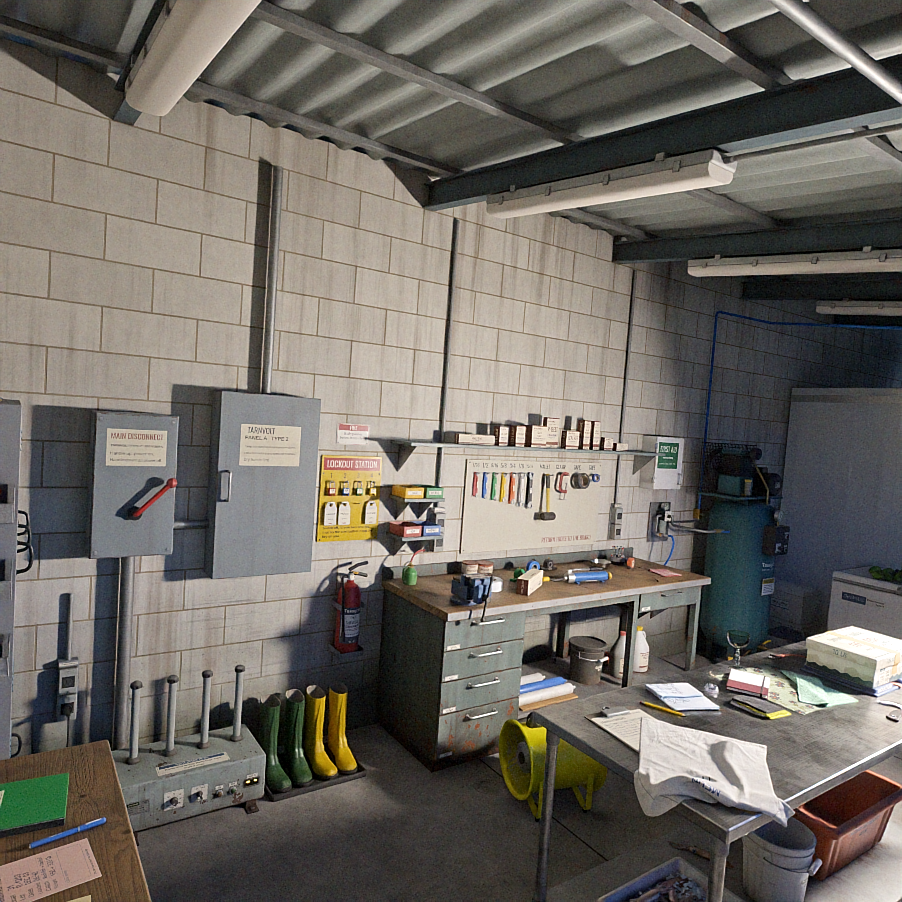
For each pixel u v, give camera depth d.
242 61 2.518
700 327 5.262
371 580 3.747
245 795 2.938
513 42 2.106
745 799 1.694
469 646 3.353
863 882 2.398
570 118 2.674
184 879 2.488
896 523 5.326
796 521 6.003
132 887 1.268
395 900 2.456
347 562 3.651
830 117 1.894
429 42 2.185
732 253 3.887
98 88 2.794
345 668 3.700
